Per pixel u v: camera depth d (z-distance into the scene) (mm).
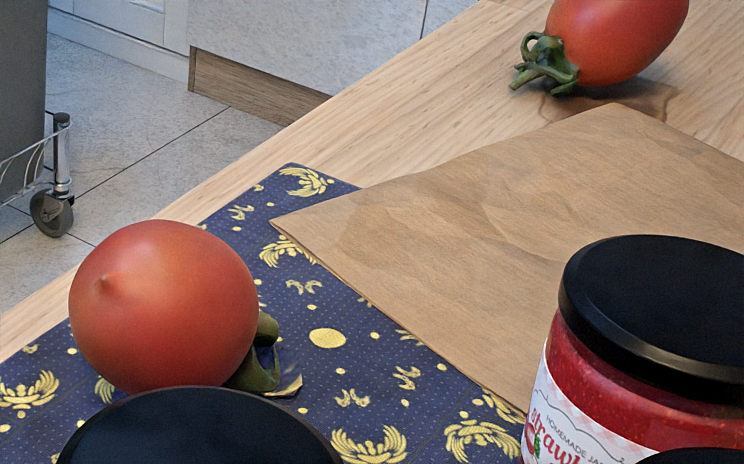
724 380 302
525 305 450
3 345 420
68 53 2623
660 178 534
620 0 581
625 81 635
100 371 364
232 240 483
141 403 277
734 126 596
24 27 1753
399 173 539
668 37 591
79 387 402
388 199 507
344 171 538
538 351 429
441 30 681
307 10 2223
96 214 2071
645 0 580
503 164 540
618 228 506
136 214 2078
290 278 463
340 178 533
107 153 2256
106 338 350
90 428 269
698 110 609
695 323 317
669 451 278
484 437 393
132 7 2525
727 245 491
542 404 345
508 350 429
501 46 666
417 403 405
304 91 2322
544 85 626
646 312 320
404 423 396
